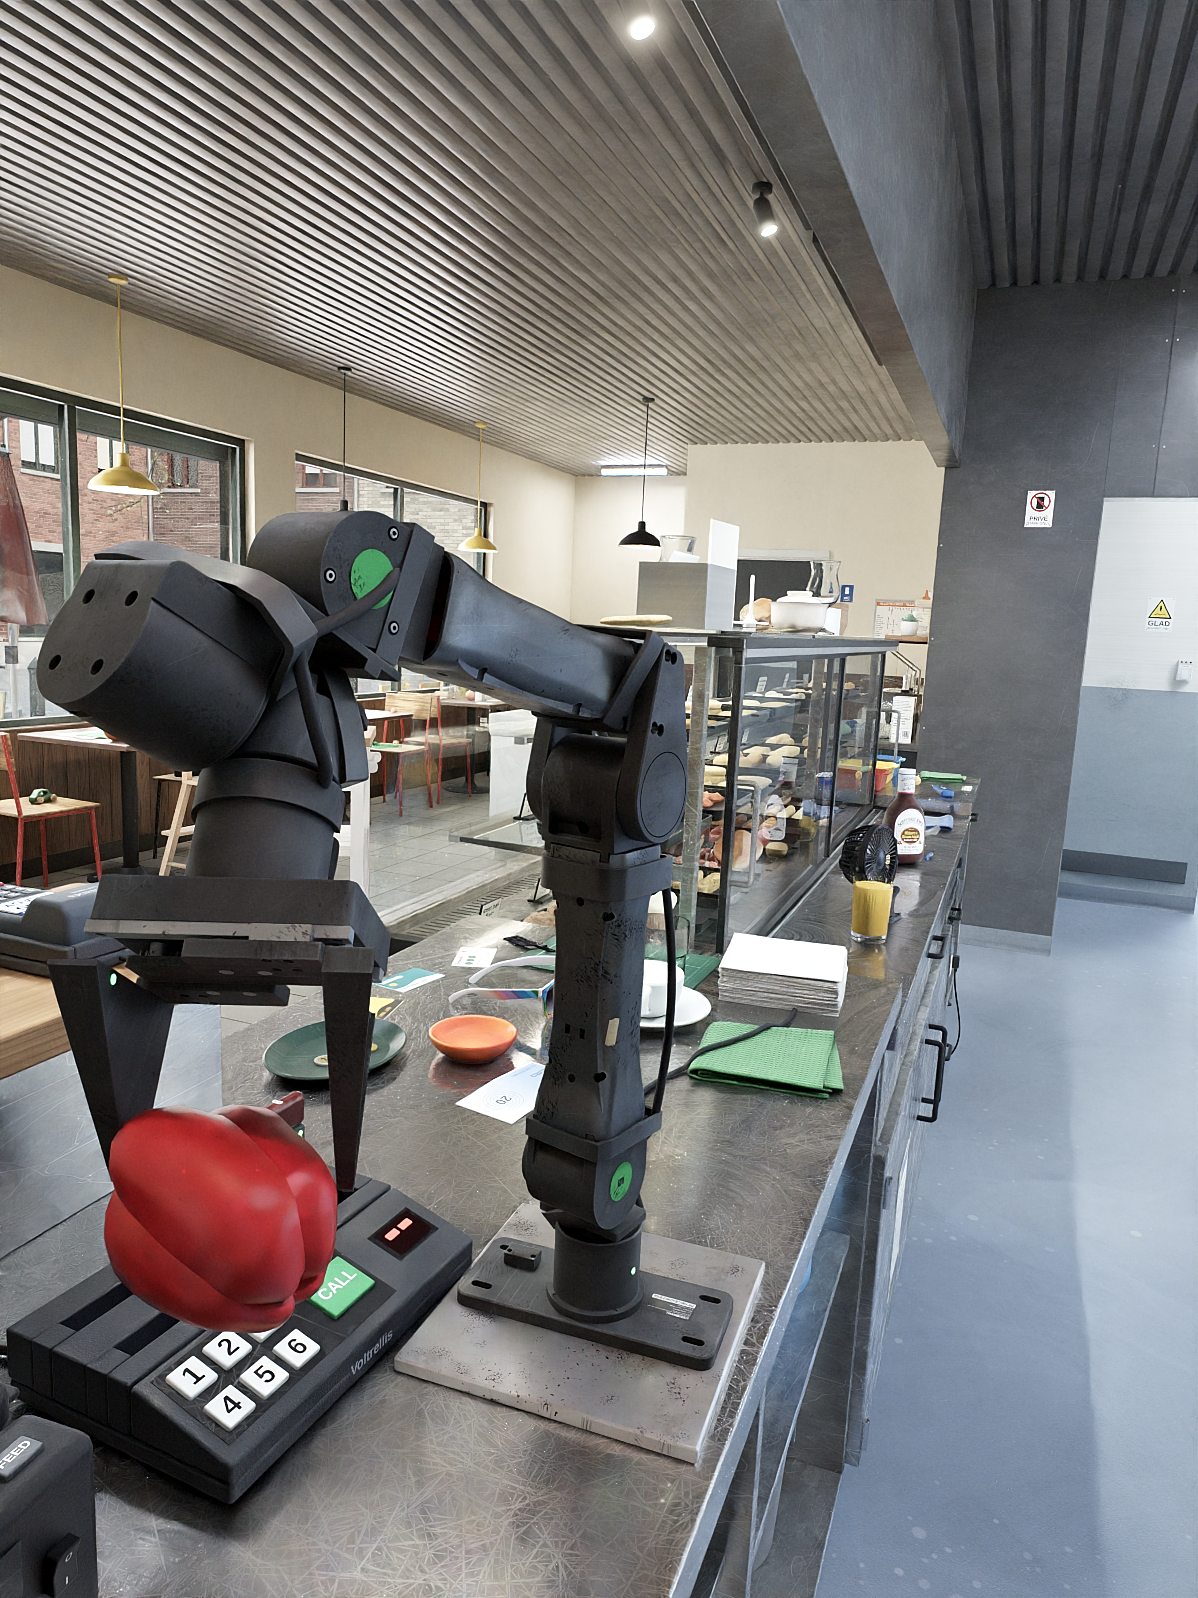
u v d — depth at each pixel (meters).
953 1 2.545
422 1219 0.796
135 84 3.168
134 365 5.665
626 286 4.835
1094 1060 3.653
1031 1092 3.368
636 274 4.625
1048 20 2.603
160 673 0.380
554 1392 0.666
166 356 5.862
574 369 6.449
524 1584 0.545
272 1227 0.377
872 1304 1.620
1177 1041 3.867
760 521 8.738
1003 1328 2.202
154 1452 0.598
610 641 0.619
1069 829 5.941
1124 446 4.480
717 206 3.841
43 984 0.778
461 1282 0.756
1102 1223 2.621
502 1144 1.000
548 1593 0.540
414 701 7.743
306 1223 0.391
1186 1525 1.727
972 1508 1.741
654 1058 1.216
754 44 1.401
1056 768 4.748
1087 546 4.583
